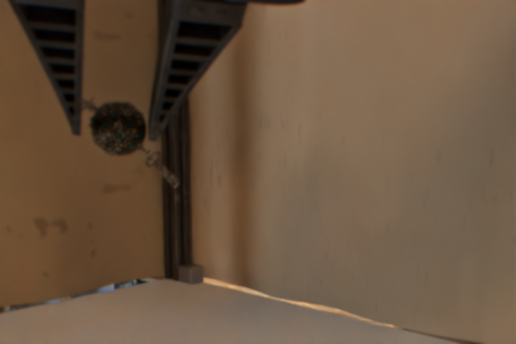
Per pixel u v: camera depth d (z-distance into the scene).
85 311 0.719
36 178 0.713
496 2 0.569
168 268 0.833
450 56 0.598
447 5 0.590
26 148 0.700
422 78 0.616
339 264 0.721
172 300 0.758
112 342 0.635
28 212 0.718
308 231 0.733
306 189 0.722
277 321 0.696
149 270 0.843
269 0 0.305
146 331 0.664
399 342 0.643
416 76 0.619
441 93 0.609
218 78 0.767
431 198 0.635
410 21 0.612
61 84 0.365
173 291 0.791
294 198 0.730
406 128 0.635
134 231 0.818
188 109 0.795
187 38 0.333
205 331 0.666
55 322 0.685
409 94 0.627
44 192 0.722
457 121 0.607
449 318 0.653
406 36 0.617
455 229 0.630
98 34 0.733
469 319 0.645
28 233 0.723
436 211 0.636
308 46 0.682
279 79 0.706
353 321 0.699
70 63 0.346
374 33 0.637
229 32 0.330
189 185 0.820
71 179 0.743
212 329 0.671
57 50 0.344
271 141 0.730
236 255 0.809
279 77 0.706
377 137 0.657
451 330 0.655
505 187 0.601
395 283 0.676
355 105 0.667
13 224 0.714
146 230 0.827
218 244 0.823
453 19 0.590
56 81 0.359
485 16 0.576
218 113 0.778
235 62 0.747
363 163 0.674
